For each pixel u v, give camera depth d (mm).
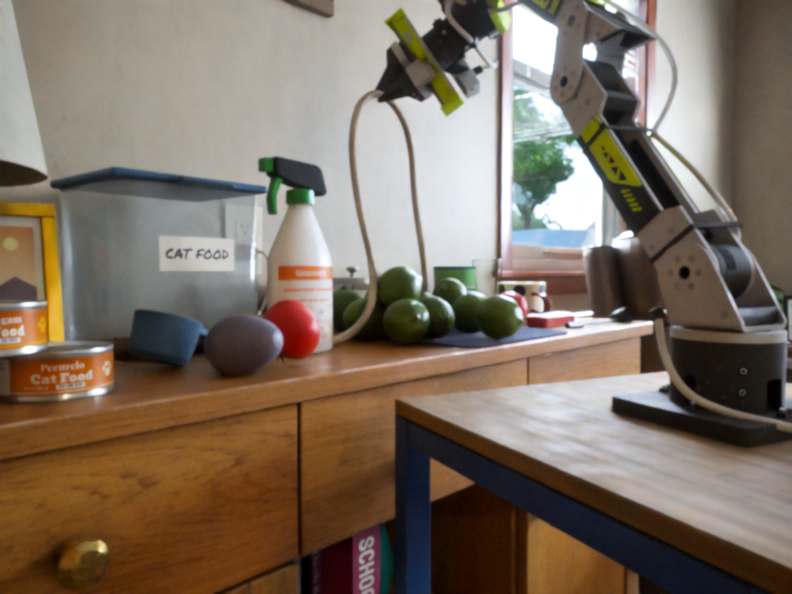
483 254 1533
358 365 658
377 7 1242
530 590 934
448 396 675
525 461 460
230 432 547
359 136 1216
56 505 444
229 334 576
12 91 533
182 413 497
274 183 725
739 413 508
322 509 627
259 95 1045
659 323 579
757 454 461
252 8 1030
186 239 735
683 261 566
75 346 540
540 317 1078
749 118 3007
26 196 793
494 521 949
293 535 601
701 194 2732
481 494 964
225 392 525
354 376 634
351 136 872
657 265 596
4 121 514
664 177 648
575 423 555
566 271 1796
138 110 895
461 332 977
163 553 504
